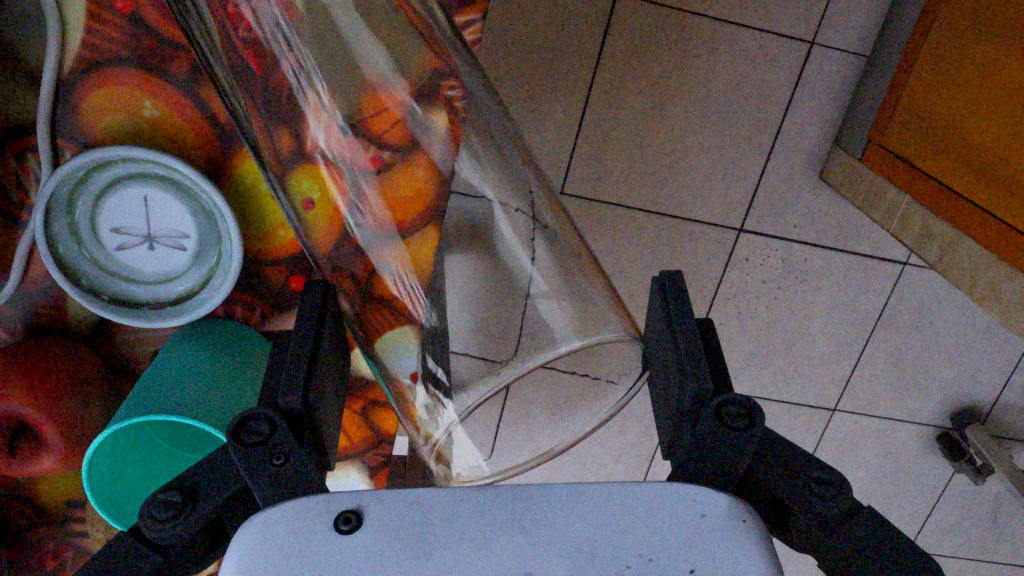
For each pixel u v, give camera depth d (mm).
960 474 1672
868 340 1507
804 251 1411
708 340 196
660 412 199
